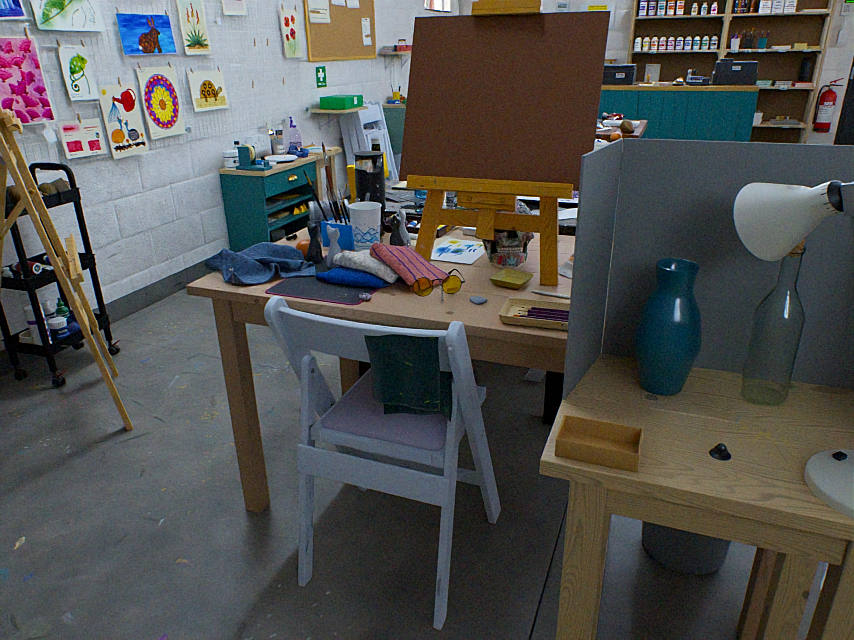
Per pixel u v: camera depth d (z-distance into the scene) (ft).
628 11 22.104
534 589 5.335
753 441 3.083
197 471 6.896
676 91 16.986
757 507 2.669
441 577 4.878
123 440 7.466
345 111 15.111
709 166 3.362
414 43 5.375
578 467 2.919
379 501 6.396
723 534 2.949
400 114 18.813
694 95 16.867
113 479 6.790
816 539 2.793
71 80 9.254
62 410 8.111
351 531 6.006
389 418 5.098
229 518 6.199
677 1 20.732
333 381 8.704
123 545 5.883
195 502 6.425
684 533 5.293
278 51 13.952
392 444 4.869
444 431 4.932
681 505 2.972
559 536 5.903
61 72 9.200
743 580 5.389
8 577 5.546
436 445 4.780
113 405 8.206
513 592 5.309
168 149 11.309
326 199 16.715
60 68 9.162
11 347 8.646
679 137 17.376
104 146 9.921
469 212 5.355
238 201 12.678
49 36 8.870
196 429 7.658
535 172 5.081
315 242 5.693
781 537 2.849
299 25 14.565
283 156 13.296
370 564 5.620
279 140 13.770
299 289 5.142
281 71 14.151
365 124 17.839
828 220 3.255
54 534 6.031
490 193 5.154
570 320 3.282
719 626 4.970
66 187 8.492
